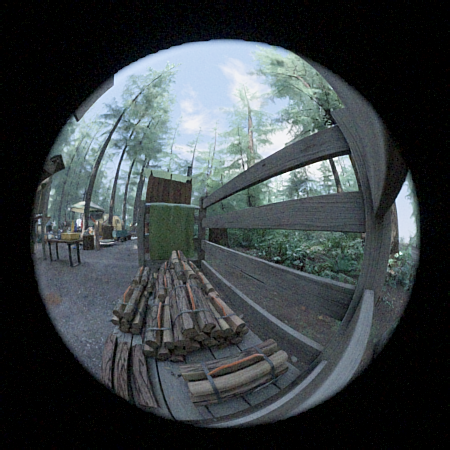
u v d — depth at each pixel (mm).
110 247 2859
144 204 1287
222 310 584
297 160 371
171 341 309
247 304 656
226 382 157
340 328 162
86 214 3646
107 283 937
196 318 436
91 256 1600
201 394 106
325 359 141
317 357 178
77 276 693
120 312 382
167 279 911
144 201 1283
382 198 52
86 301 460
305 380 94
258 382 169
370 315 56
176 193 3102
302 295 353
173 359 297
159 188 2882
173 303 512
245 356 269
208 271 1335
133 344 313
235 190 823
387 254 89
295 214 409
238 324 460
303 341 284
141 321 441
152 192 2807
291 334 347
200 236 1632
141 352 257
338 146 200
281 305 977
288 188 12342
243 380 166
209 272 1303
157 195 2870
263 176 563
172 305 497
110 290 835
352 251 1463
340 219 250
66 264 730
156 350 318
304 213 372
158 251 1398
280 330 405
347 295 198
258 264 597
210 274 1272
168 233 1463
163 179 2904
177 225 1510
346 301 195
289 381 167
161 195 2925
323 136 236
